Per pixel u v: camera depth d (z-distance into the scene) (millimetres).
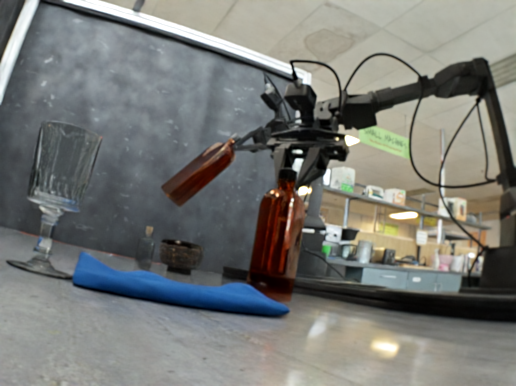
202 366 168
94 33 1527
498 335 262
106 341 182
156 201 1457
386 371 173
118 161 1454
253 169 1597
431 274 3213
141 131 1511
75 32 1506
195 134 1555
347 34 3294
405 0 2622
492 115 586
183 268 988
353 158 6661
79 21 1520
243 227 1529
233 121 1633
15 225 1286
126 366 147
